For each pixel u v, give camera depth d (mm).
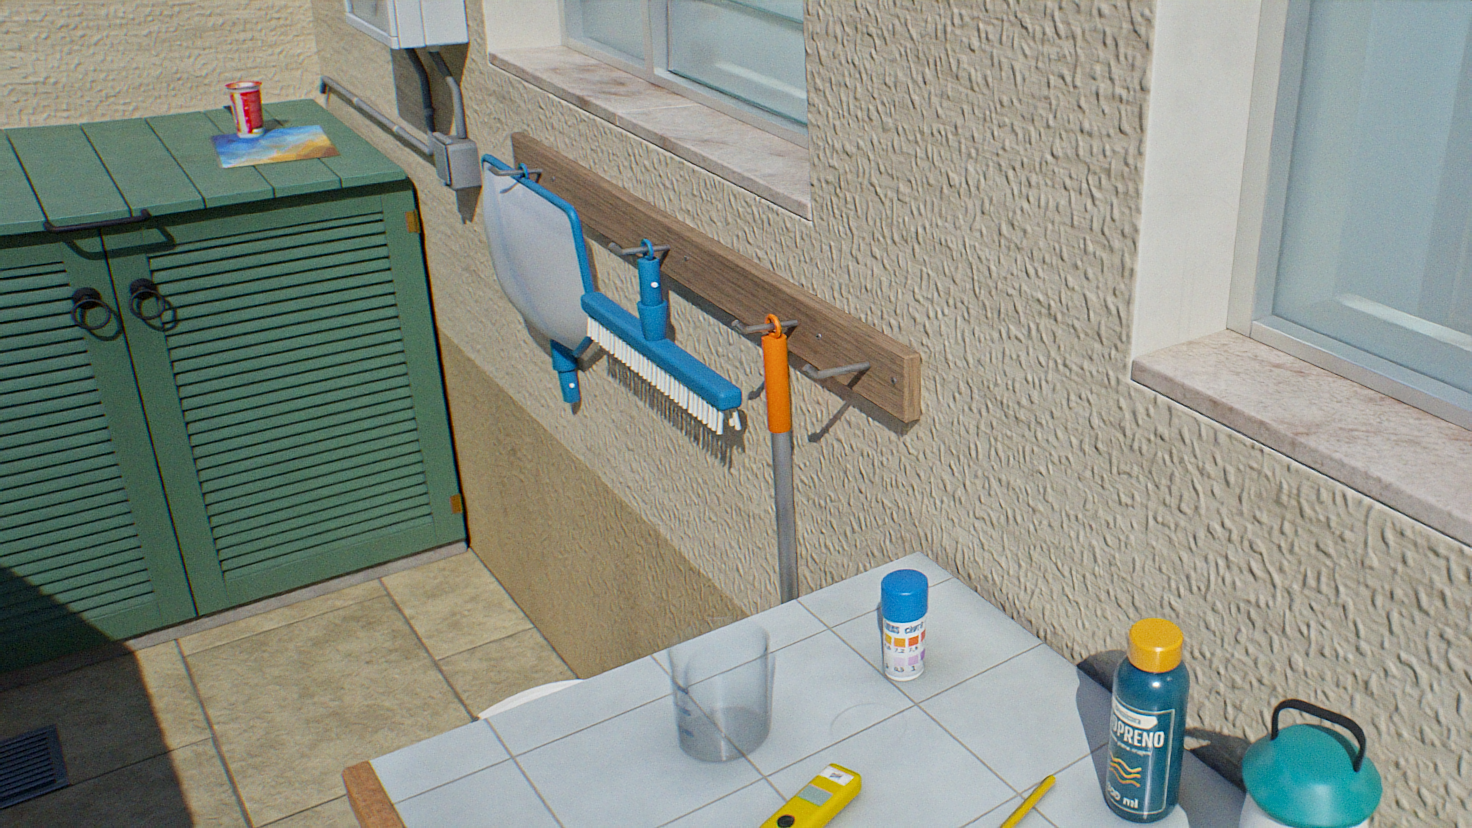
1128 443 1123
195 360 2359
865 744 1120
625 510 2100
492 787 1038
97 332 2223
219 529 2484
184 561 2449
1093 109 1056
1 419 2171
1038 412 1211
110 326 2235
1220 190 1102
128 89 2725
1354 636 978
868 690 1186
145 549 2391
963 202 1221
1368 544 946
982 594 1359
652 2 1887
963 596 1335
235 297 2378
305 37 2941
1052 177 1115
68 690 2337
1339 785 871
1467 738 921
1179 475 1083
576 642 2471
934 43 1195
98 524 2327
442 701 2416
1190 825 1057
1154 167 1035
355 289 2528
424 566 2820
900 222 1309
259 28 2867
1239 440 1020
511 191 1961
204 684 2387
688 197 1656
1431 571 909
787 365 1478
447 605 2696
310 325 2487
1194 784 1102
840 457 1522
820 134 1382
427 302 2626
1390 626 949
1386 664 961
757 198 1523
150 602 2429
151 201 2212
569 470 2262
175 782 2147
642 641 2187
